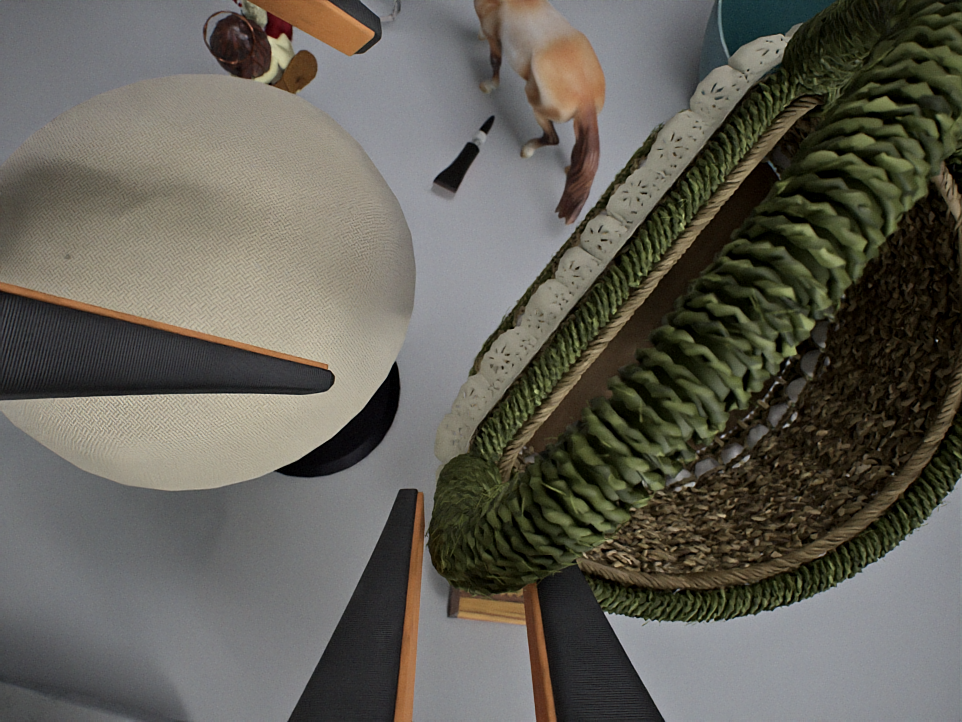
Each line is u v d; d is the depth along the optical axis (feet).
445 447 0.691
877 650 1.717
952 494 1.820
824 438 0.815
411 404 1.745
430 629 1.636
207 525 1.642
